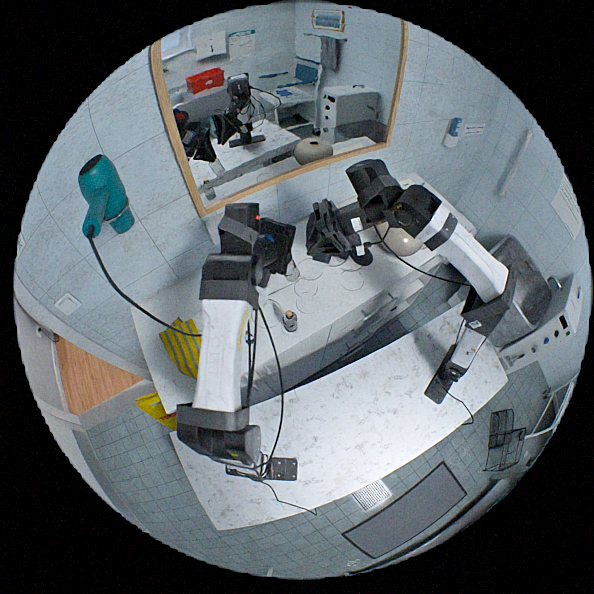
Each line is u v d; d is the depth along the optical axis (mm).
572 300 825
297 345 827
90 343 772
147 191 545
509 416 1357
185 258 808
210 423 281
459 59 550
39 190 287
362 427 680
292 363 991
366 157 888
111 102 298
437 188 1412
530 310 1398
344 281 850
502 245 1455
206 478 599
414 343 793
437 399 697
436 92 725
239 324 340
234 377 319
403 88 662
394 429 672
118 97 301
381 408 704
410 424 676
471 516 839
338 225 487
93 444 1243
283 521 1136
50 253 440
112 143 385
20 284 361
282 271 527
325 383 743
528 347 1169
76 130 277
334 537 1066
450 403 696
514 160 1115
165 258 754
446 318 830
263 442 662
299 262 882
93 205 311
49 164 267
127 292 750
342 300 819
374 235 937
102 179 353
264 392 1177
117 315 792
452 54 521
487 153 1296
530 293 1401
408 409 698
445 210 402
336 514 1159
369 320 1162
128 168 462
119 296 737
